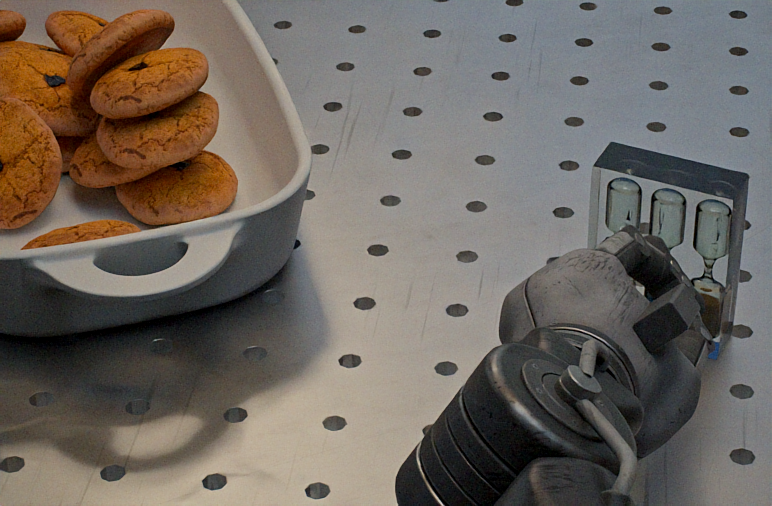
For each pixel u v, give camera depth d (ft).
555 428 2.338
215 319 3.527
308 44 4.343
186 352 3.450
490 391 2.362
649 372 2.749
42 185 3.645
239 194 3.786
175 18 4.233
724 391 3.347
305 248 3.705
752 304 3.547
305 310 3.546
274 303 3.565
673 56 4.283
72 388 3.372
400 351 3.446
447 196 3.844
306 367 3.412
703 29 4.380
